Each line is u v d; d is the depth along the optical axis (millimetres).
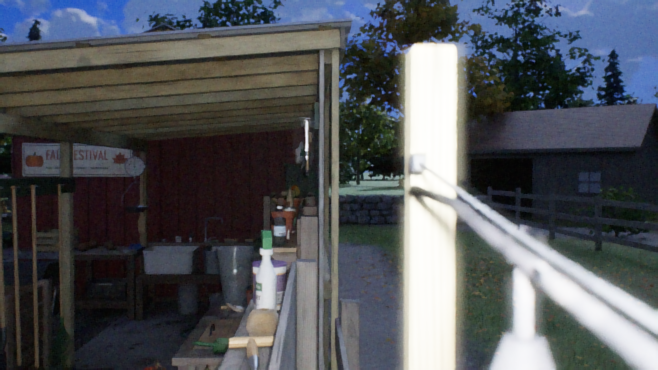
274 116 6417
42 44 2922
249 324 1565
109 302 7372
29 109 4611
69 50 2888
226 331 3536
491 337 6669
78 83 3468
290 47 2922
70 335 5508
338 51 2980
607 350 6067
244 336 1622
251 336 1527
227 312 3902
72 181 5482
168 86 4063
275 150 8379
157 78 3481
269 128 8163
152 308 7948
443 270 477
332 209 2997
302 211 3722
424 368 478
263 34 2918
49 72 3544
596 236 14164
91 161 8268
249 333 1567
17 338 4332
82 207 8312
